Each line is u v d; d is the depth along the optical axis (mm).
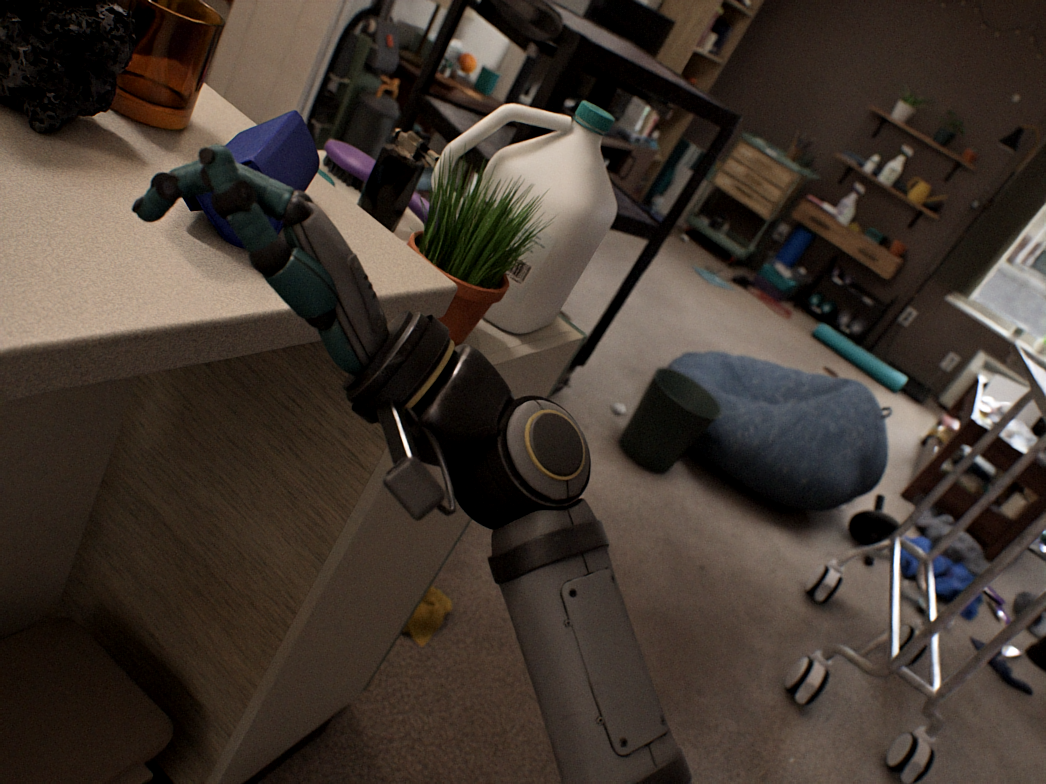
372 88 2959
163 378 1025
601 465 2620
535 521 439
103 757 938
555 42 2028
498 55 3914
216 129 795
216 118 818
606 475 2584
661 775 414
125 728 976
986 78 5190
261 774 1268
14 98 619
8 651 983
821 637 2427
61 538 1050
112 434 998
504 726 1602
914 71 5371
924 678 2524
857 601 2716
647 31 4428
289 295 397
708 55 5003
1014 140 4968
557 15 2026
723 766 1803
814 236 5846
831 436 2807
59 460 955
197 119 793
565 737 420
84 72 626
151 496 1079
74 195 576
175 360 530
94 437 976
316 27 2591
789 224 5913
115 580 1152
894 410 4851
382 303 685
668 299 4446
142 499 1090
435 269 779
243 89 2777
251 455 974
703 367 3189
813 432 2790
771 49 5763
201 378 992
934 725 2027
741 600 2379
